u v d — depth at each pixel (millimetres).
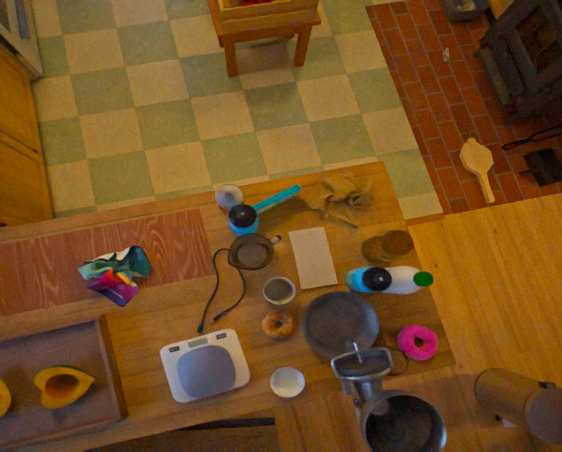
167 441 1554
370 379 791
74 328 987
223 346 981
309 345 1010
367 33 2273
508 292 1983
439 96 2206
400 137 2140
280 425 1800
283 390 964
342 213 1088
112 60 2162
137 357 985
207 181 2037
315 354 1006
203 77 2165
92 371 967
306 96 2168
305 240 1063
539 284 1998
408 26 2297
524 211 2080
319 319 1024
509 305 1968
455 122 2178
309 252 1056
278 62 2206
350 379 806
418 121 2167
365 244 1015
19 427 933
